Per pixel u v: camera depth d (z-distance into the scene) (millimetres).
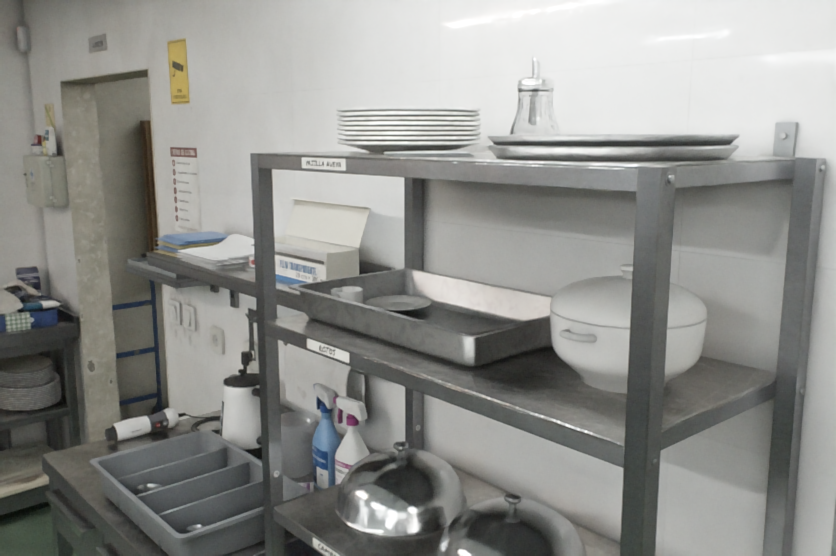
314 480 2052
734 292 1251
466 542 1333
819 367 1167
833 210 1126
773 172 1086
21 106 3887
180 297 2866
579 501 1546
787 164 1110
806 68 1131
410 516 1500
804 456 1200
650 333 883
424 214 1792
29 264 4007
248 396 2208
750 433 1260
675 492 1378
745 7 1186
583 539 1490
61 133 3637
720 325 1276
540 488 1621
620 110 1369
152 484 1950
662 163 915
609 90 1381
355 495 1545
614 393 1113
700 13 1239
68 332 3726
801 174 1119
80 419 3947
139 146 4568
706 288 1286
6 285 3770
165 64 2722
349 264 1815
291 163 1406
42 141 3759
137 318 4699
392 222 1884
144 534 1818
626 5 1336
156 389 4840
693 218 1289
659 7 1291
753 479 1266
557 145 1010
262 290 1541
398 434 1967
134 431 2369
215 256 2110
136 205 4603
